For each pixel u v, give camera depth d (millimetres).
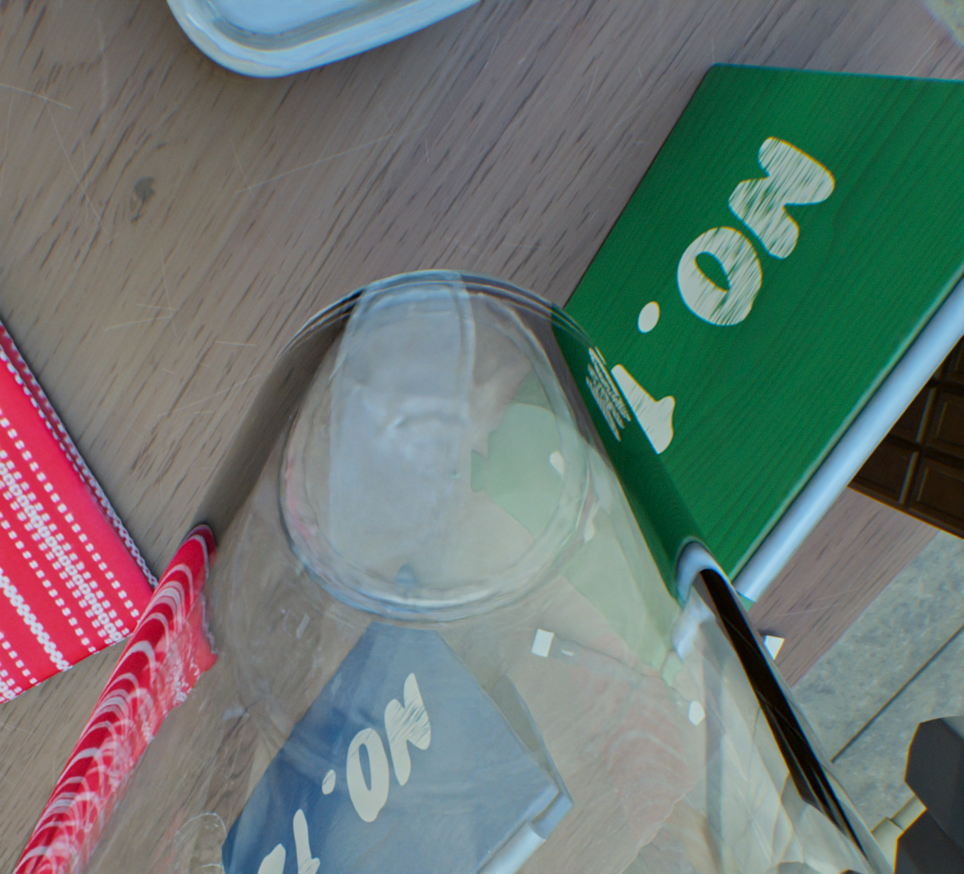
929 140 255
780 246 286
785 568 424
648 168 342
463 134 330
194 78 312
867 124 272
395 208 338
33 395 343
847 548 423
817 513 259
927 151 255
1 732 411
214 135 320
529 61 322
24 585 371
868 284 259
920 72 339
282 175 328
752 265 292
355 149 328
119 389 353
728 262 300
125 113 314
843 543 422
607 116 333
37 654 383
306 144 325
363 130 325
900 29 332
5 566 367
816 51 332
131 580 371
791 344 274
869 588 434
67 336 343
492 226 344
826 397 261
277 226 335
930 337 243
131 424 360
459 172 335
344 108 322
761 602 430
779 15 326
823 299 269
